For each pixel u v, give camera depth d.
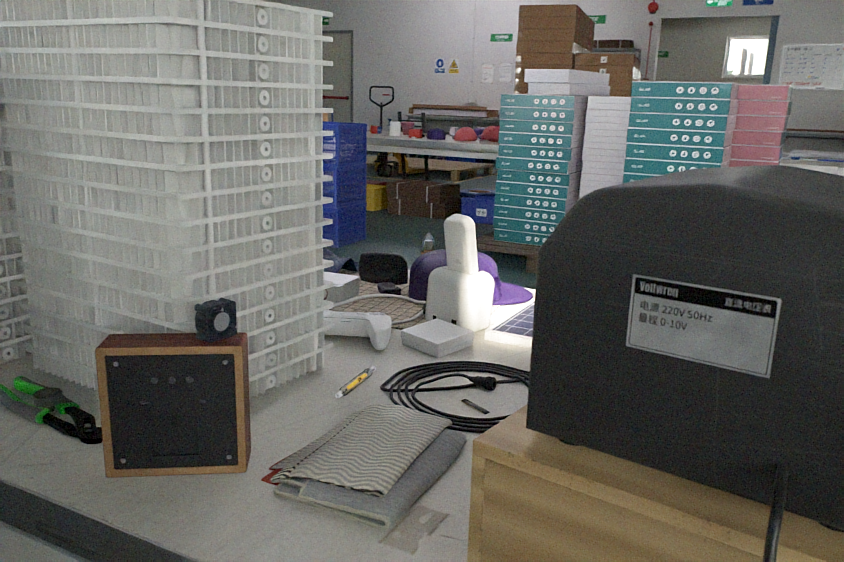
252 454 0.866
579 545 0.527
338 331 1.254
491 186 9.471
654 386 0.493
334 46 13.664
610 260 0.495
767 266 0.438
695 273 0.463
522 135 5.026
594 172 4.985
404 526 0.731
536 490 0.540
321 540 0.705
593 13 11.355
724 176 0.503
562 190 4.977
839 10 9.882
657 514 0.487
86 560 0.788
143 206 0.884
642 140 4.179
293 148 0.994
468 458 0.871
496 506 0.565
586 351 0.518
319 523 0.732
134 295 0.927
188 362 0.785
